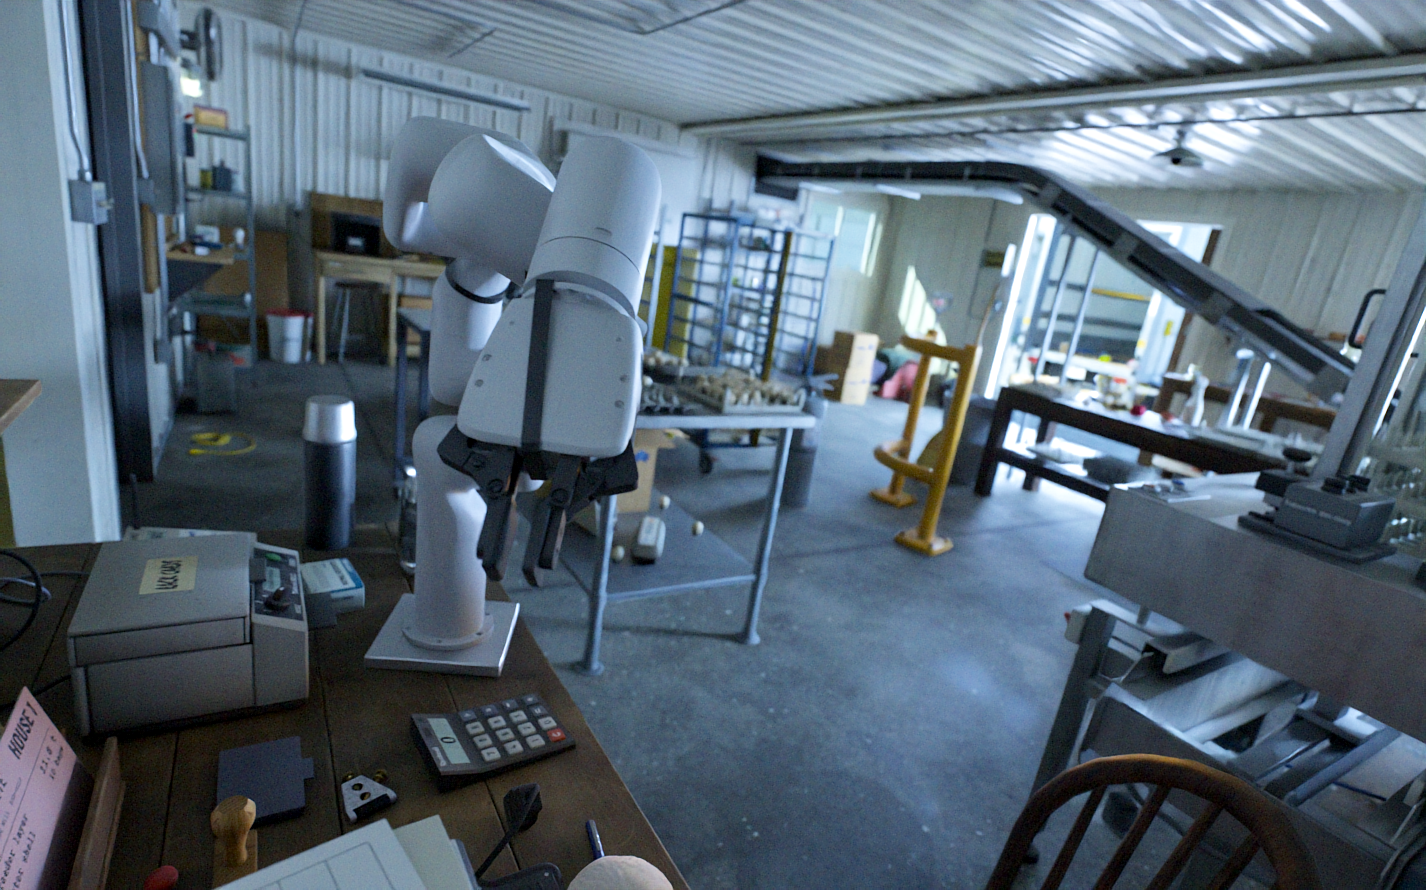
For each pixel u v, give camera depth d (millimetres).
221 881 619
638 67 4887
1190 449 3789
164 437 3597
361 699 894
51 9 1835
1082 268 11334
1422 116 3348
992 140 5341
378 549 1278
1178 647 1278
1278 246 5608
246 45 5279
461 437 424
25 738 602
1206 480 1561
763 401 2346
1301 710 1275
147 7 2939
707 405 2341
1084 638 1669
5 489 1944
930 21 3176
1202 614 1260
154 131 3073
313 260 5933
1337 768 1239
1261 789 1053
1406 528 1344
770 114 5935
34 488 1920
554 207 483
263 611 827
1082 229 4826
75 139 1883
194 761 761
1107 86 3648
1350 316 5252
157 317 3611
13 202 1732
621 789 817
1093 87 3709
